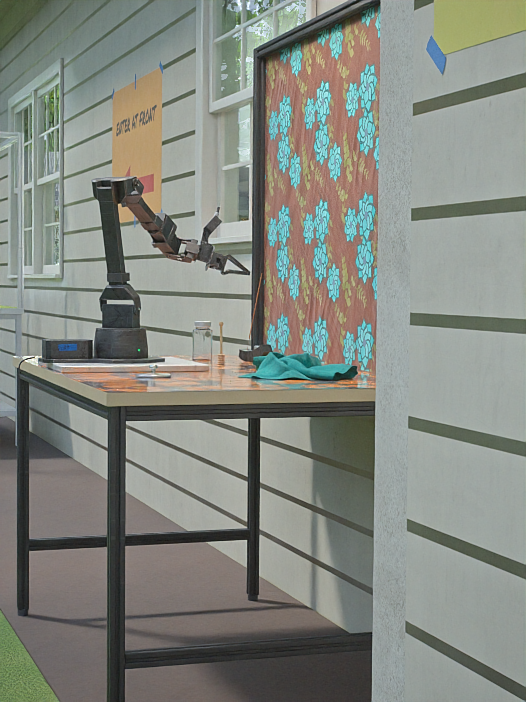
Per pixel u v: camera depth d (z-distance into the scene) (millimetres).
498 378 1779
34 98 8468
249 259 4583
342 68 3490
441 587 1938
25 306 8872
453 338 1898
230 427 4793
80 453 7246
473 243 1840
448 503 1916
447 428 1917
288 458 4241
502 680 1775
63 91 7611
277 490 4339
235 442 4741
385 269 2111
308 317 3740
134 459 6121
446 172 1914
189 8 5237
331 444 3905
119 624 2729
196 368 3330
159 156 5671
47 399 8150
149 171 5828
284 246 3924
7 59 9509
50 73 7893
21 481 3901
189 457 5284
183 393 2734
